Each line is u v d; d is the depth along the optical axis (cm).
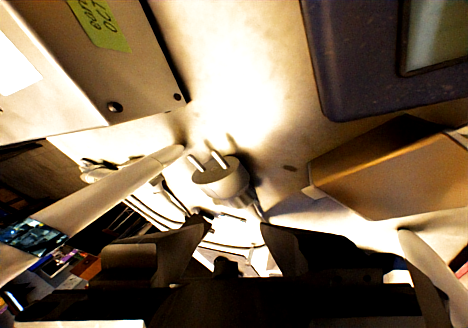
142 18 6.8
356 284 6.6
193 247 12.6
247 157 11.4
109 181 7.4
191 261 166.3
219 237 23.6
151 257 8.1
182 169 14.9
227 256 27.8
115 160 17.6
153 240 8.4
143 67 6.8
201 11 6.7
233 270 6.1
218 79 8.4
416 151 5.3
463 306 7.2
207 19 6.9
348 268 6.6
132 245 8.1
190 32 7.4
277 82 7.7
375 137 6.9
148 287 7.3
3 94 6.1
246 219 17.5
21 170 295.5
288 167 10.9
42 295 181.3
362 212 7.9
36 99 5.7
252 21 6.5
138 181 8.3
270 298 5.2
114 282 7.4
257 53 7.1
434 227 10.6
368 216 8.0
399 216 7.4
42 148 198.6
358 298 6.8
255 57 7.3
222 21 6.8
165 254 9.0
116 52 5.8
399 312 6.2
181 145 12.2
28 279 212.5
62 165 216.6
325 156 8.8
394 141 5.9
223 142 11.2
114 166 18.6
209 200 17.2
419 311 6.1
